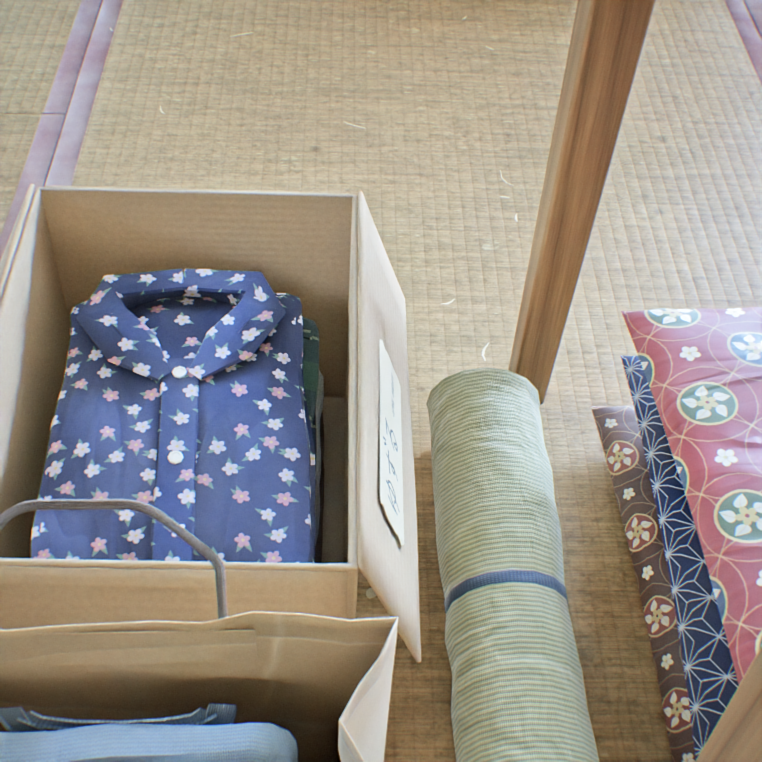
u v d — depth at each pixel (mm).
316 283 895
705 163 1270
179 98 1309
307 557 690
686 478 769
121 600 616
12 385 760
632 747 791
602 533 916
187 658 507
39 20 1414
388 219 1176
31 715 507
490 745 706
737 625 686
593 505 935
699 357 826
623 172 1251
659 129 1311
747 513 730
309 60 1376
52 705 542
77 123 1265
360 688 471
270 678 528
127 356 775
